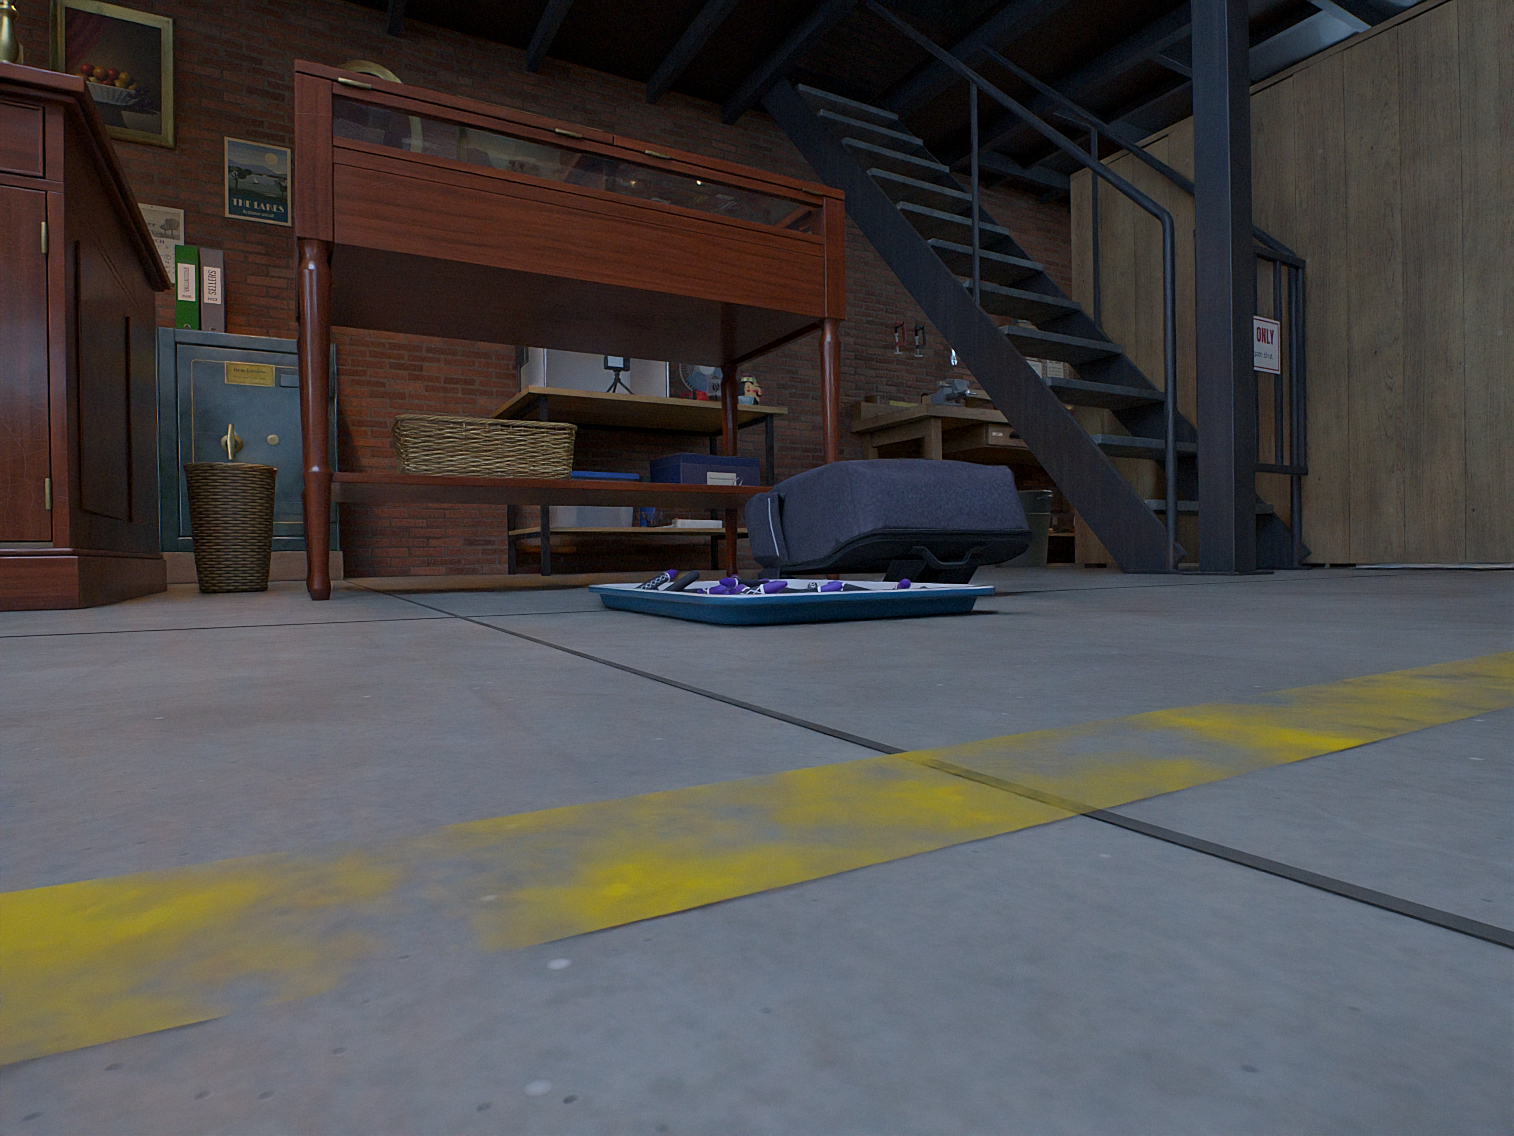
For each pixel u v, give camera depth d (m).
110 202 1.507
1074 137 4.853
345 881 0.159
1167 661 0.464
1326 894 0.146
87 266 1.307
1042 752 0.256
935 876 0.158
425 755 0.263
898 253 3.354
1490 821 0.182
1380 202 2.482
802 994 0.116
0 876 0.161
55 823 0.195
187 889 0.153
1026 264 3.467
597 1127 0.089
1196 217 2.210
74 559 1.194
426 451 1.625
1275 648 0.518
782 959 0.126
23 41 3.071
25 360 1.174
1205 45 2.174
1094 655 0.497
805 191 1.841
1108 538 2.518
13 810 0.206
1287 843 0.172
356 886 0.156
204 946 0.132
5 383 1.163
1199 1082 0.094
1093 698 0.349
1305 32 3.907
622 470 4.260
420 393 3.784
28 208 1.173
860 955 0.127
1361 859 0.162
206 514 1.842
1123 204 3.260
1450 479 2.347
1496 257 2.240
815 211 1.903
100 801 0.214
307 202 1.366
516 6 3.674
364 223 1.413
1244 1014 0.108
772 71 4.039
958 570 1.198
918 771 0.235
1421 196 2.389
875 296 5.045
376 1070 0.099
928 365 5.252
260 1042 0.105
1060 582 1.785
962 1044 0.103
